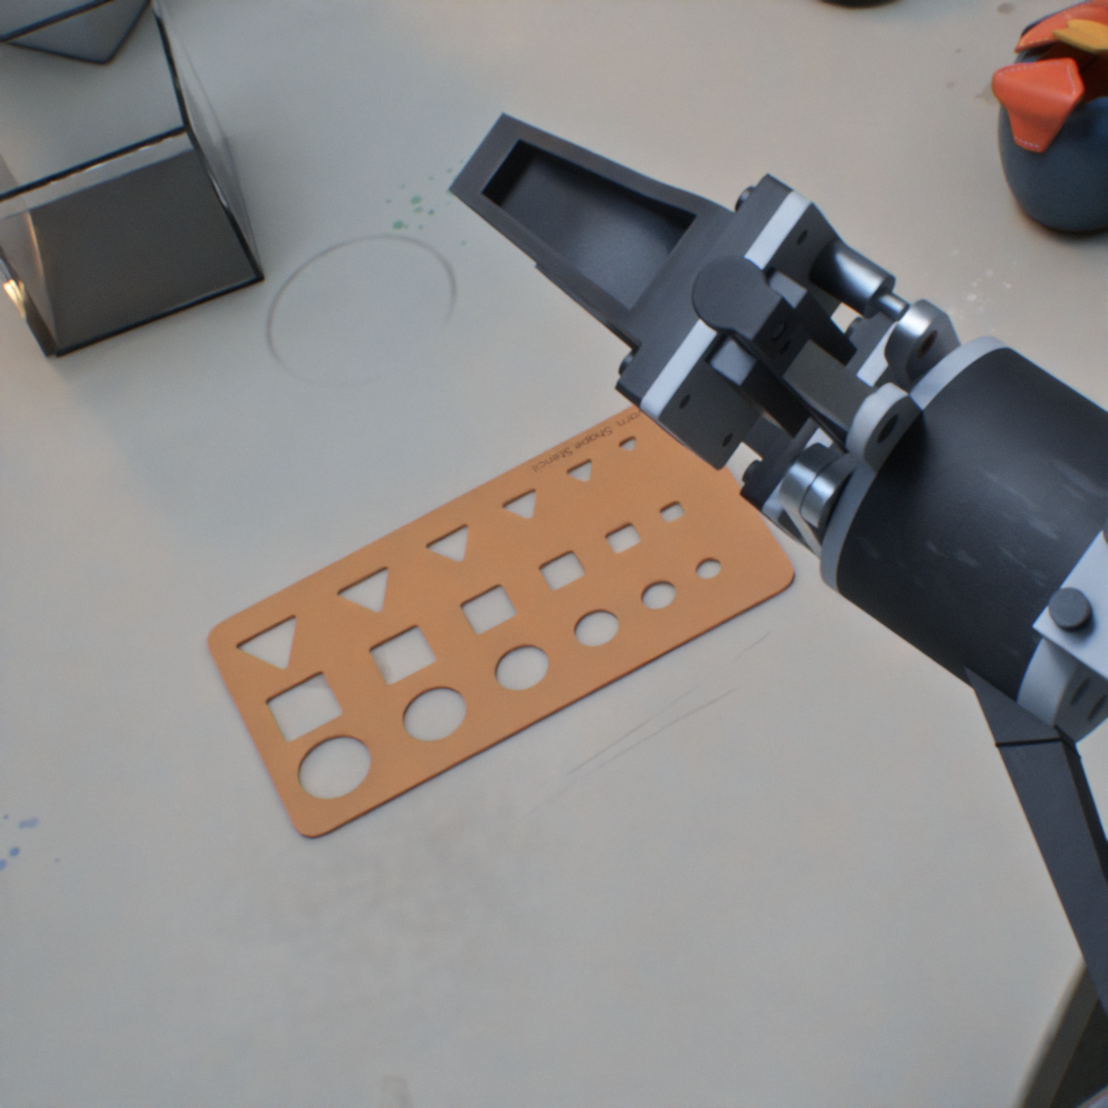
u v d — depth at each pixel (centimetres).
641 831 92.6
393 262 108.8
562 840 93.1
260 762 97.6
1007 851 89.1
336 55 115.8
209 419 106.6
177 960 94.0
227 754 98.1
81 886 96.5
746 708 94.2
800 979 88.4
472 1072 89.3
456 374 105.0
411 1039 90.4
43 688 101.5
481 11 115.2
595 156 59.0
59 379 109.6
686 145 108.6
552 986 90.3
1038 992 86.3
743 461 99.8
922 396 58.1
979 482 57.3
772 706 94.0
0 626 103.6
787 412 58.1
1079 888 56.9
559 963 90.7
